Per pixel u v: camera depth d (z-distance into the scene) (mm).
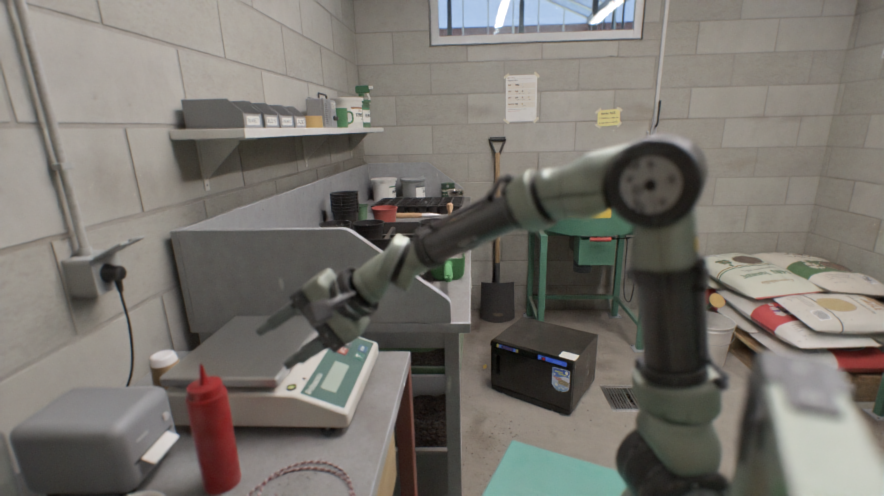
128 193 1020
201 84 1299
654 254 386
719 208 3243
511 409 2301
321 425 818
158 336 1114
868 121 2759
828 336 2249
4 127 753
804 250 3296
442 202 2709
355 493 688
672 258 381
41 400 811
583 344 2325
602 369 2655
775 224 3255
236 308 1179
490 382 2548
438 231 516
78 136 891
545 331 2482
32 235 796
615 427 2146
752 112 3048
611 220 2623
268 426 850
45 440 647
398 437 1151
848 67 2901
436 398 1806
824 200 3106
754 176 3170
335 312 580
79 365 890
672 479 423
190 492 698
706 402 401
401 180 3052
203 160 1291
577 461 800
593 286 3461
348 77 2862
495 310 3304
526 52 3012
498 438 2089
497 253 3263
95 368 928
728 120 3070
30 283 792
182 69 1214
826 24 2876
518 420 2213
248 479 721
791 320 2390
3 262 747
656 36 2945
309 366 898
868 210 2762
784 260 2977
